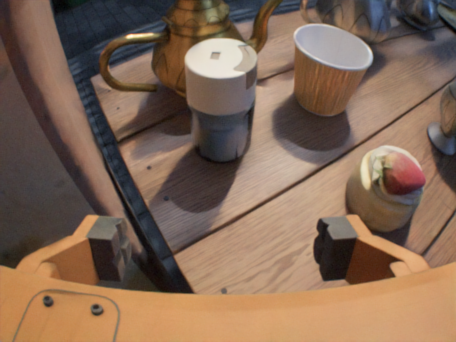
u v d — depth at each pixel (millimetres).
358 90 378
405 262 73
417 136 336
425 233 261
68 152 148
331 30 325
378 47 452
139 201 1159
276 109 350
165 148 316
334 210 278
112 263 92
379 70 411
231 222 277
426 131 342
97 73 1621
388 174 230
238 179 296
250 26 460
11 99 99
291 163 308
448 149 317
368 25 367
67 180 154
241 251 255
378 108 360
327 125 339
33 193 143
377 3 352
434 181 297
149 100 356
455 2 3466
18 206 141
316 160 310
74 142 152
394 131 338
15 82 96
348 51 330
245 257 252
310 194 287
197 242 260
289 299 55
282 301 55
